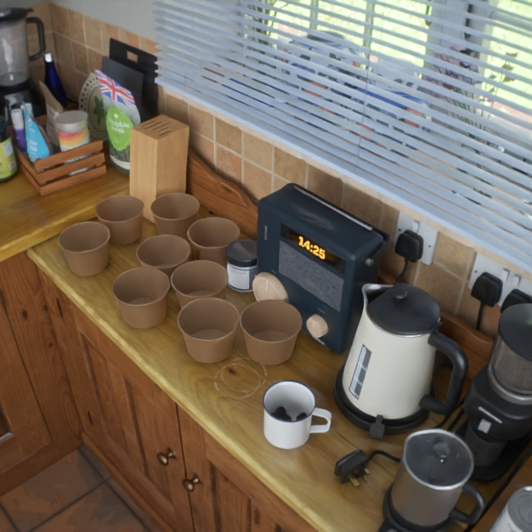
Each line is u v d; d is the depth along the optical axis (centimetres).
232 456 107.8
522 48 80.5
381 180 112.7
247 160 142.3
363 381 99.9
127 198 145.5
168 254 135.4
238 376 112.5
